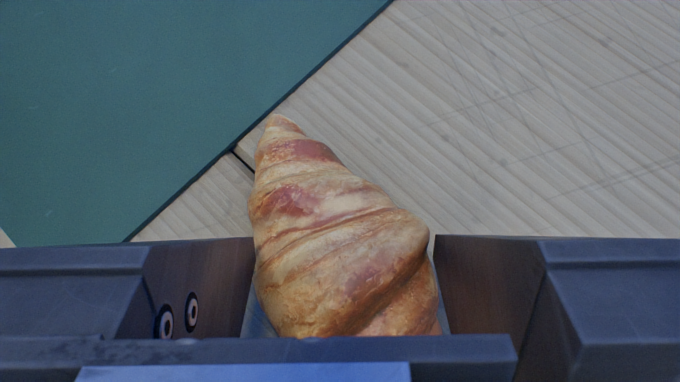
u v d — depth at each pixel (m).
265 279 0.160
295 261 0.154
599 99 0.212
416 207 0.199
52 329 0.068
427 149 0.207
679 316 0.069
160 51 0.223
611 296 0.073
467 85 0.216
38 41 0.227
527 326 0.085
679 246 0.079
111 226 0.197
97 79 0.219
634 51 0.219
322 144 0.188
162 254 0.085
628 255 0.077
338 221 0.162
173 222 0.200
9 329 0.068
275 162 0.182
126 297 0.073
